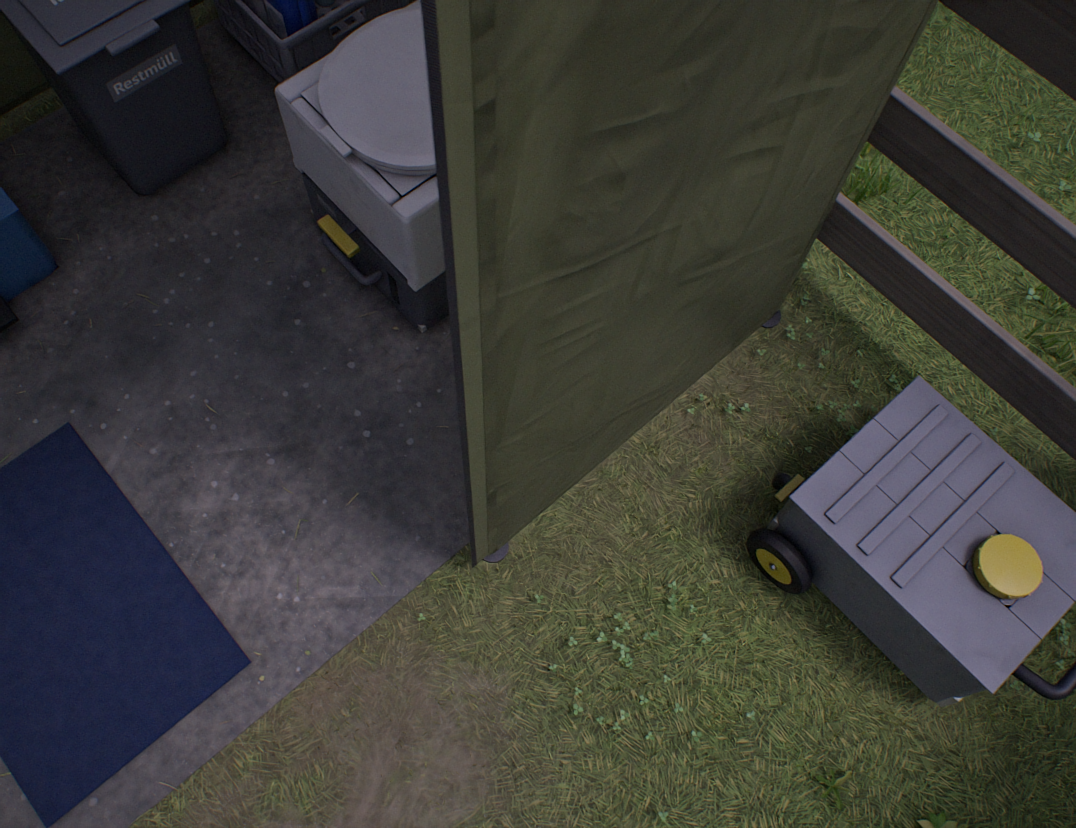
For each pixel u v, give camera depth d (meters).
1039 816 1.611
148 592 1.709
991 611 1.508
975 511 1.567
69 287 1.957
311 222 2.037
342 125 1.620
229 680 1.658
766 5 0.914
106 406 1.855
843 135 1.383
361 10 2.264
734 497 1.821
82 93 1.744
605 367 1.413
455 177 0.739
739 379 1.922
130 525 1.757
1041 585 1.527
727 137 1.070
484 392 1.116
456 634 1.703
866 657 1.708
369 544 1.761
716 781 1.618
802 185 1.414
